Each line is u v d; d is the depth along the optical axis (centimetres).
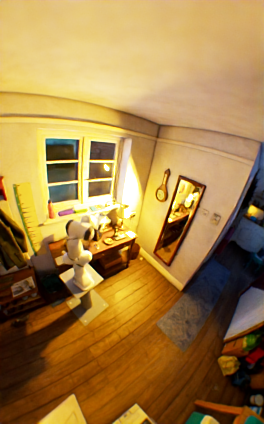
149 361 104.9
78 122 104.7
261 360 75.8
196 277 231.0
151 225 228.5
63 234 157.7
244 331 103.1
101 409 55.5
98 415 50.1
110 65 40.5
